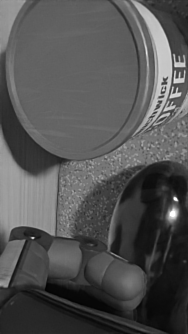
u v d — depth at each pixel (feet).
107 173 1.291
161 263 0.940
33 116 0.855
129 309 0.350
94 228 1.383
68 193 1.416
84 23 0.722
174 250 0.931
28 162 1.274
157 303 0.996
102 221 1.353
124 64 0.694
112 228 1.021
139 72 0.678
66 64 0.768
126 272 0.314
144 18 0.723
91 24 0.714
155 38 0.728
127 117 0.716
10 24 1.063
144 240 0.934
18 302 0.205
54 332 0.189
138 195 0.962
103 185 1.313
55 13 0.755
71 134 0.804
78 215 1.413
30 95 0.845
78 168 1.359
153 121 0.839
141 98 0.684
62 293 0.360
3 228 1.250
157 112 0.810
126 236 0.963
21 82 0.851
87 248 0.329
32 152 1.278
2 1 1.020
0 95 1.096
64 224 1.466
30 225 1.369
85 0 0.709
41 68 0.808
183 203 0.930
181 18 1.027
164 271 0.950
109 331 0.189
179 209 0.924
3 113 1.124
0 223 1.232
